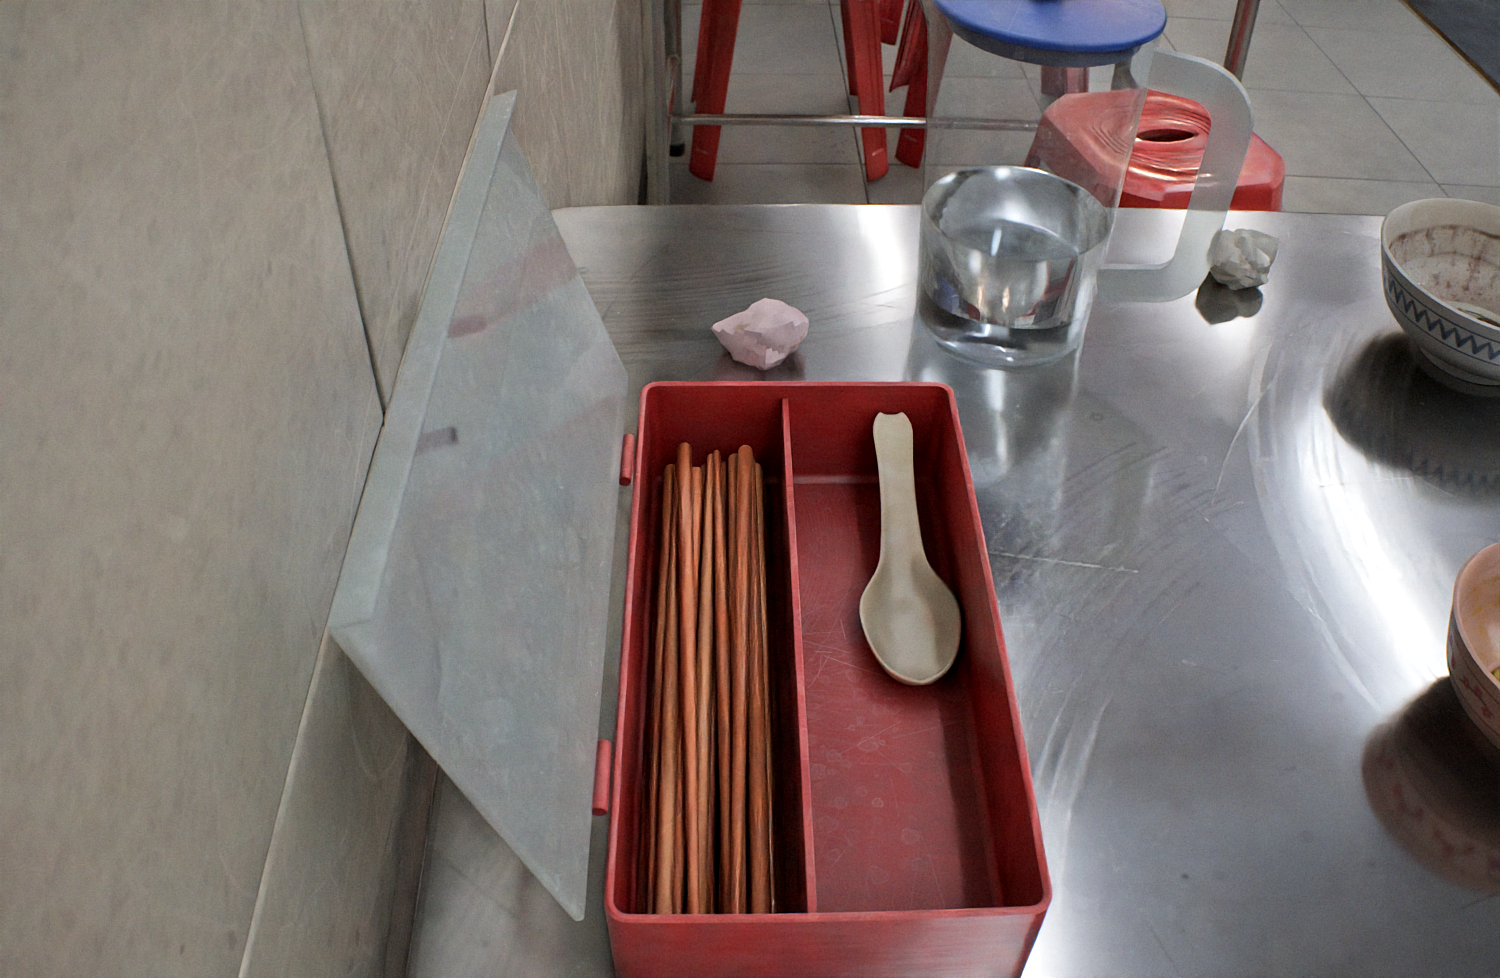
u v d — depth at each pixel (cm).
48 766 22.3
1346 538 59.9
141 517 26.9
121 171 25.7
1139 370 69.6
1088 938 44.4
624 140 175.8
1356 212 231.9
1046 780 49.6
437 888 45.6
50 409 22.8
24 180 21.7
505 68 75.8
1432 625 55.7
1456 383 69.5
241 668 32.8
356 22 43.3
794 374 68.7
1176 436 65.4
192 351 29.8
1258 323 73.3
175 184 28.6
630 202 188.8
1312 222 82.4
